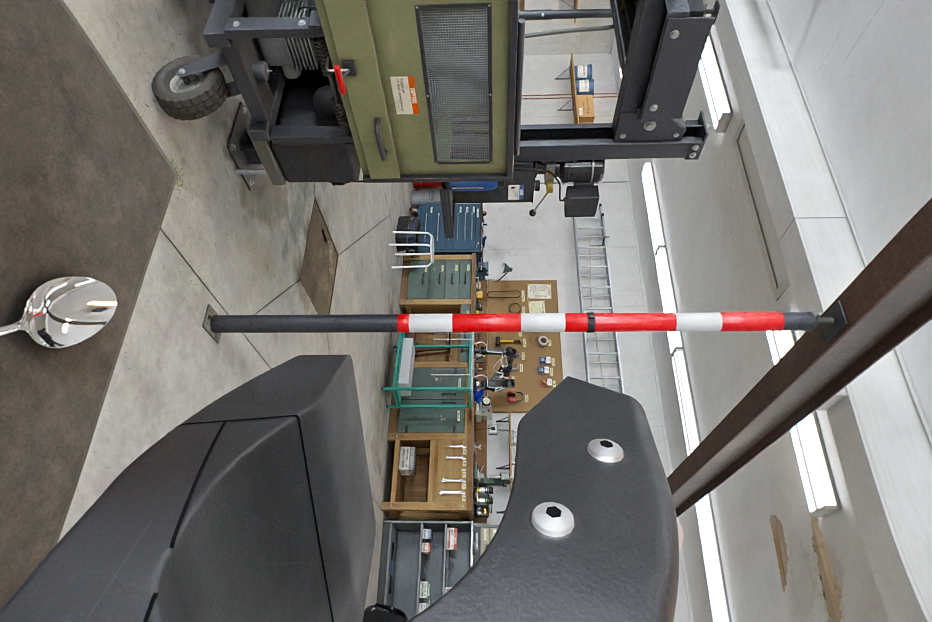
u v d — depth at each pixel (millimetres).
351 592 142
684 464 4186
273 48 2203
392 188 6675
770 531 4225
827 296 3030
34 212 429
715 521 5303
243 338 2714
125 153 538
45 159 440
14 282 411
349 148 2323
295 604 121
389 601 5834
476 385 6129
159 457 98
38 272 433
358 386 4963
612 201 8452
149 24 1977
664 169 6859
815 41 3601
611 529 84
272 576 112
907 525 2483
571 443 103
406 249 6928
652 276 7379
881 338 2412
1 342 400
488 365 7225
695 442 5669
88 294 467
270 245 3045
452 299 7050
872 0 3077
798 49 3805
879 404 2741
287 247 3292
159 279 2038
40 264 435
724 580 5070
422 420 6330
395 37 1777
